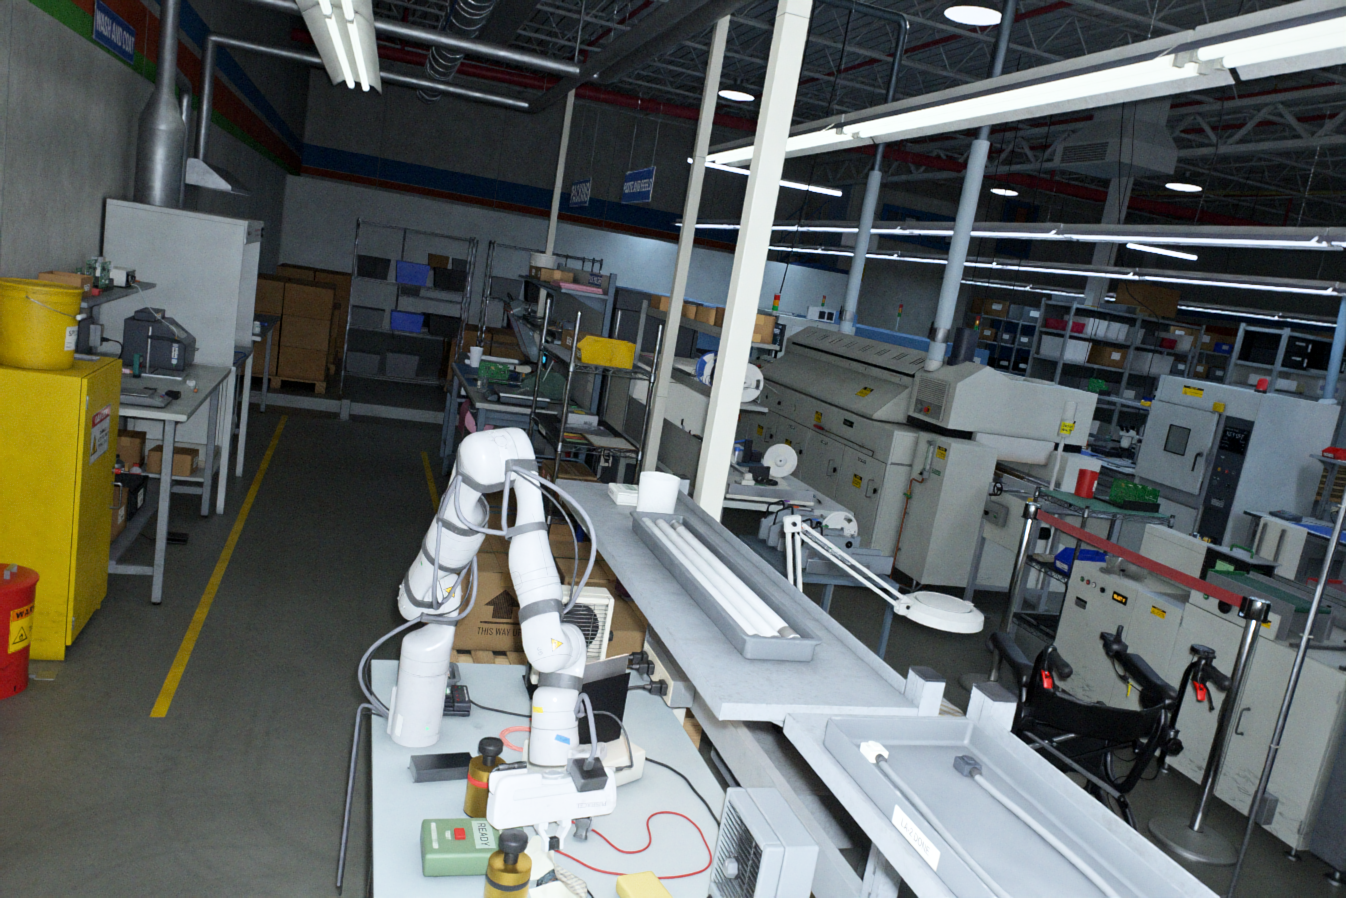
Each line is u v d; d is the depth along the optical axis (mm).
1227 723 3875
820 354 8430
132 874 2764
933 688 1281
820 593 6513
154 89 5897
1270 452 7138
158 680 3880
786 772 2186
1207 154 12379
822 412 7657
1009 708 1088
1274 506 7259
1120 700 4896
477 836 1571
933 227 10348
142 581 4826
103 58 5250
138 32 5921
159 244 5657
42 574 3822
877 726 1002
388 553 5856
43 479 3753
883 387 7274
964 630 2362
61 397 3711
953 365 6823
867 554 4183
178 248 5689
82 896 2647
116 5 5383
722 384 2240
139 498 5177
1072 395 6800
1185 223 23526
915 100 4630
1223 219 18349
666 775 1950
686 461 4818
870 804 887
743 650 1352
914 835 821
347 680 4149
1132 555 4447
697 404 6121
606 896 1546
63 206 4840
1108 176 13331
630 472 6765
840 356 8128
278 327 10538
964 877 755
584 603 2210
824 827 2132
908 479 6734
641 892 1524
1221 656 4316
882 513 6733
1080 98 3792
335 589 5146
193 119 7997
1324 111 12882
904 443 6666
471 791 1690
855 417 7153
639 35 5139
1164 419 7799
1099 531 6230
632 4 14513
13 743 3294
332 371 12197
